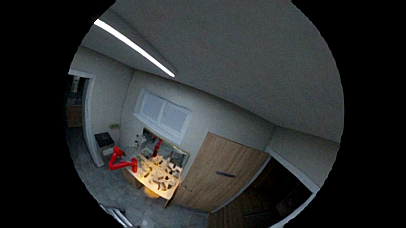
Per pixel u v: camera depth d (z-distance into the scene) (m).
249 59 0.189
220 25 0.116
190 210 0.972
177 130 1.327
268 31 0.075
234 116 1.053
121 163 0.658
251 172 0.873
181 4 0.068
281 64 0.130
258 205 1.129
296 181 1.797
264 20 0.057
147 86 1.216
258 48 0.133
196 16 0.103
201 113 1.106
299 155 0.377
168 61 0.447
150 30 0.163
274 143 0.854
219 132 1.080
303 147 0.370
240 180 0.887
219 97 1.060
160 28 0.155
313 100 0.116
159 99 1.355
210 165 0.899
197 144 1.119
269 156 0.876
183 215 0.777
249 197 1.589
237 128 1.049
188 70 0.508
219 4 0.061
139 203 0.606
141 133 1.248
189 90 1.122
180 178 1.170
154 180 0.964
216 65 0.314
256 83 0.298
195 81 0.742
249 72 0.253
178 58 0.368
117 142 1.307
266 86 0.273
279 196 1.254
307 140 0.350
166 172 1.202
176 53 0.318
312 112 0.158
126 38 0.140
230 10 0.068
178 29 0.158
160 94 1.181
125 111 1.308
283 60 0.114
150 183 0.830
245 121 1.035
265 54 0.137
